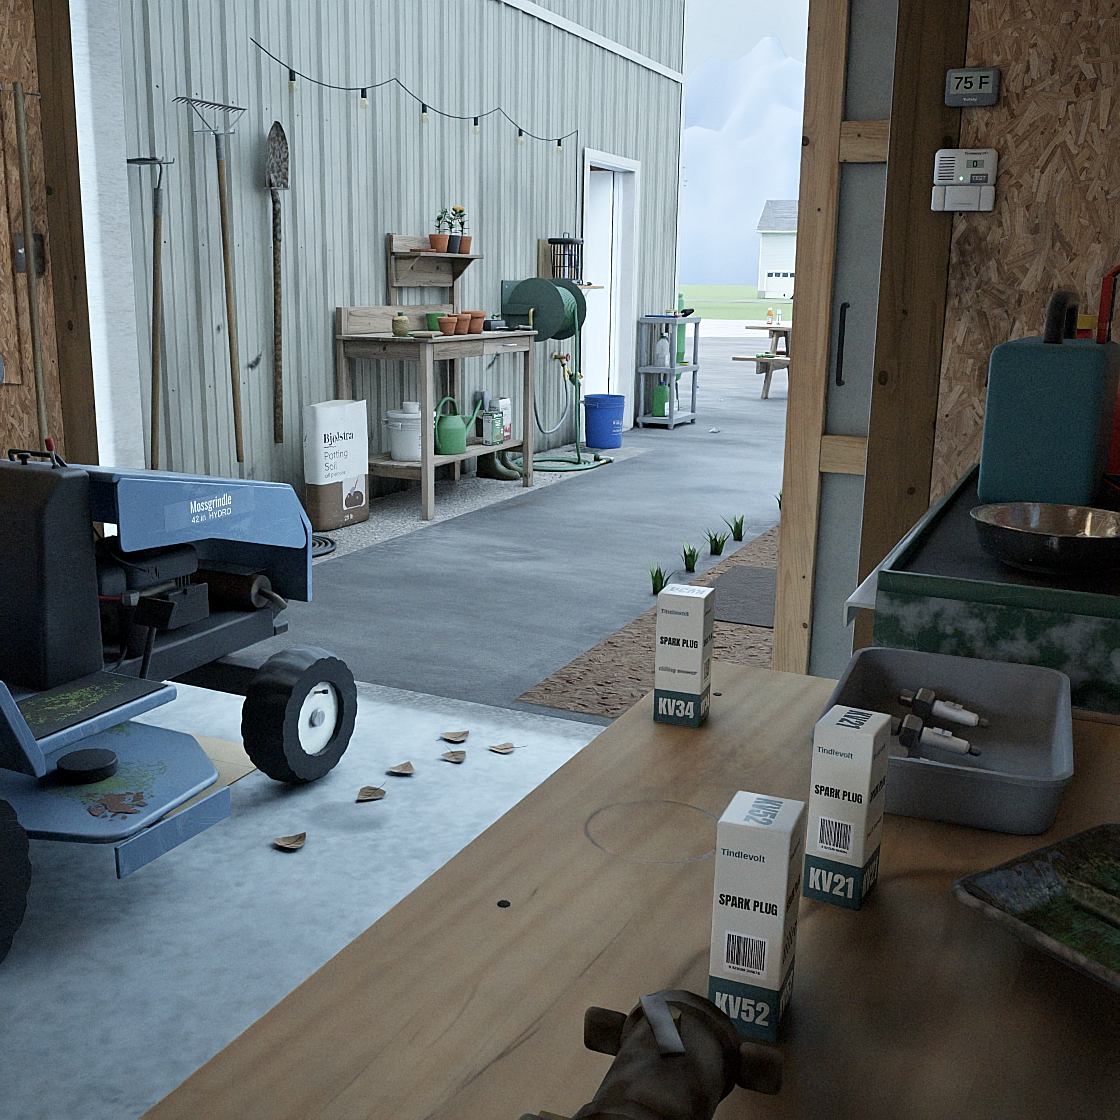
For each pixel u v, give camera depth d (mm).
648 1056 370
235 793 2775
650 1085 356
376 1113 442
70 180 3411
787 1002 506
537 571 4936
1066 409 1231
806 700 893
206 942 2149
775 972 480
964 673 868
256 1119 438
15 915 1975
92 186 3440
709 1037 386
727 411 11157
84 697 2333
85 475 2400
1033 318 2395
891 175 2455
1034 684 850
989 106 2348
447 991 520
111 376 3593
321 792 2790
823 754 584
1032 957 551
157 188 4562
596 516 6102
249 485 2808
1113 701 904
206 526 2681
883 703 883
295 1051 477
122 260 3578
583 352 8715
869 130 2652
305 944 2150
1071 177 2311
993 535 1004
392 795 2781
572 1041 487
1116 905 569
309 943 2154
